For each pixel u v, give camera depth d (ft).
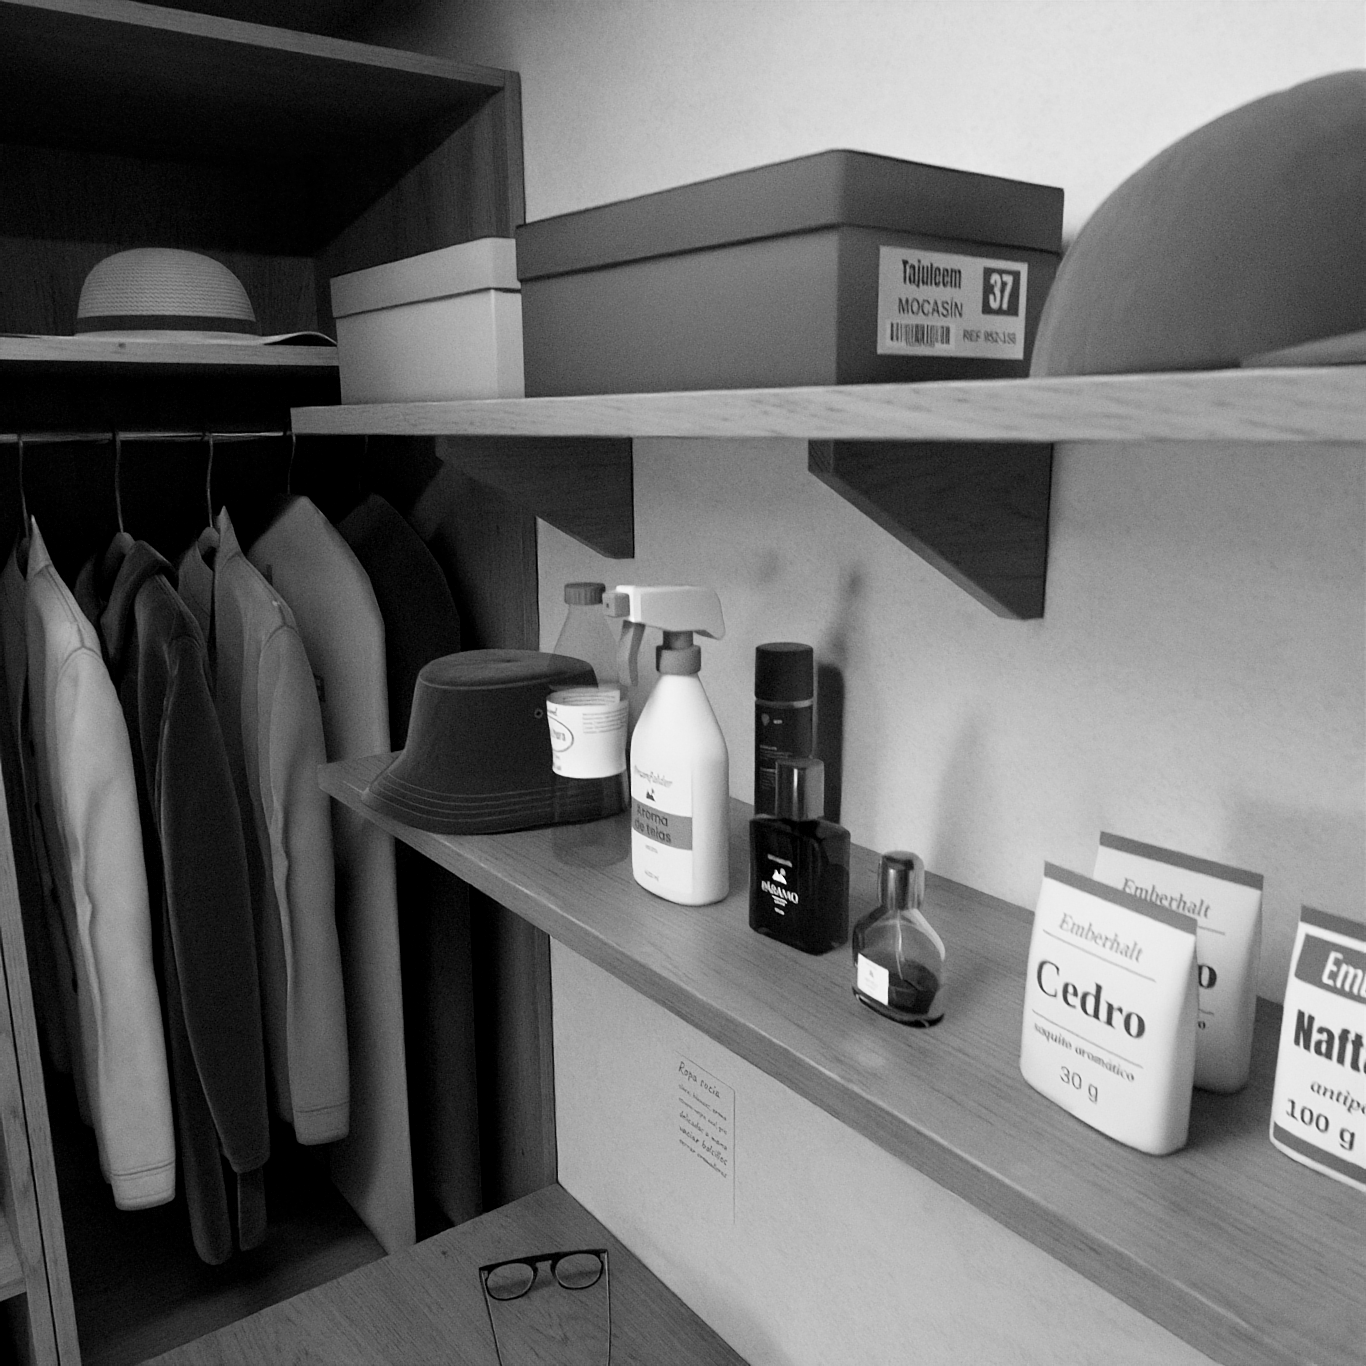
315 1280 5.102
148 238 5.223
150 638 4.005
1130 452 2.487
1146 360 1.607
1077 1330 2.915
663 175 3.589
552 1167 5.012
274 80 3.991
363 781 3.905
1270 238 1.512
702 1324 4.242
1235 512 2.326
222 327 4.134
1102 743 2.636
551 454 3.726
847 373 2.114
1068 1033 1.986
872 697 3.183
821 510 3.242
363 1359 4.097
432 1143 5.246
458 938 4.788
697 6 3.368
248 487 5.650
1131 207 1.645
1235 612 2.353
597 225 2.547
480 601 4.757
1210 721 2.426
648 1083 4.361
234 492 5.616
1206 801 2.456
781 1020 2.330
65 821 3.915
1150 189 1.626
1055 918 2.015
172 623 3.971
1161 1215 1.752
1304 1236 1.704
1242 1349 1.550
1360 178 1.492
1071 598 2.649
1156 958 1.854
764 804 3.189
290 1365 4.074
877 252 2.112
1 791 3.541
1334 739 2.233
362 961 4.763
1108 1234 1.712
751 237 2.194
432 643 4.541
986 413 1.673
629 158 3.711
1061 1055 2.003
